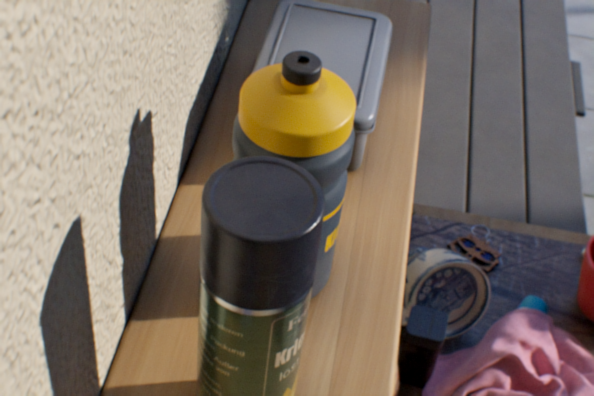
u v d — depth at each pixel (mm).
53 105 378
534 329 1126
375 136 748
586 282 1165
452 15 1997
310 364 582
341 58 719
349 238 664
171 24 572
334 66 711
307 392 567
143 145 555
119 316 574
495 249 1275
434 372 1105
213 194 416
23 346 396
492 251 1259
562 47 1949
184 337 588
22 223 367
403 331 1157
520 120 1756
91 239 475
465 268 1119
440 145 1681
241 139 530
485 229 1301
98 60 430
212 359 473
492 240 1287
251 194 419
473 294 1137
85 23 401
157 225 643
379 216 683
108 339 555
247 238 398
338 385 573
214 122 742
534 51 1928
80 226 450
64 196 416
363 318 613
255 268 409
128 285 584
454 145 1685
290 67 504
